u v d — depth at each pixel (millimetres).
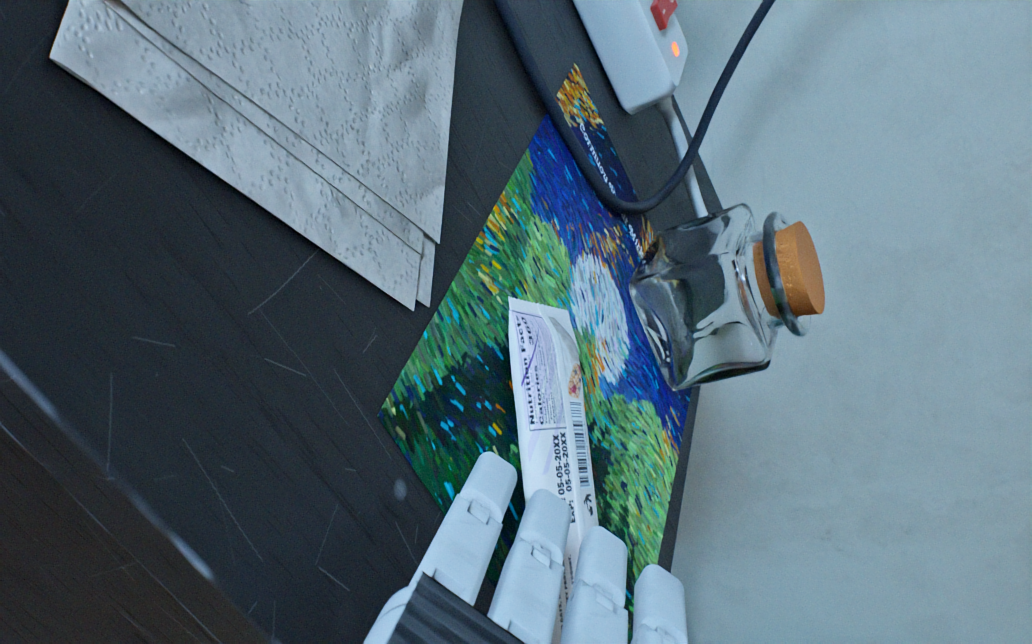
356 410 243
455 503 218
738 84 555
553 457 299
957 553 741
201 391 202
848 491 741
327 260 246
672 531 401
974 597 766
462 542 201
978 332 605
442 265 292
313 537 221
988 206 548
